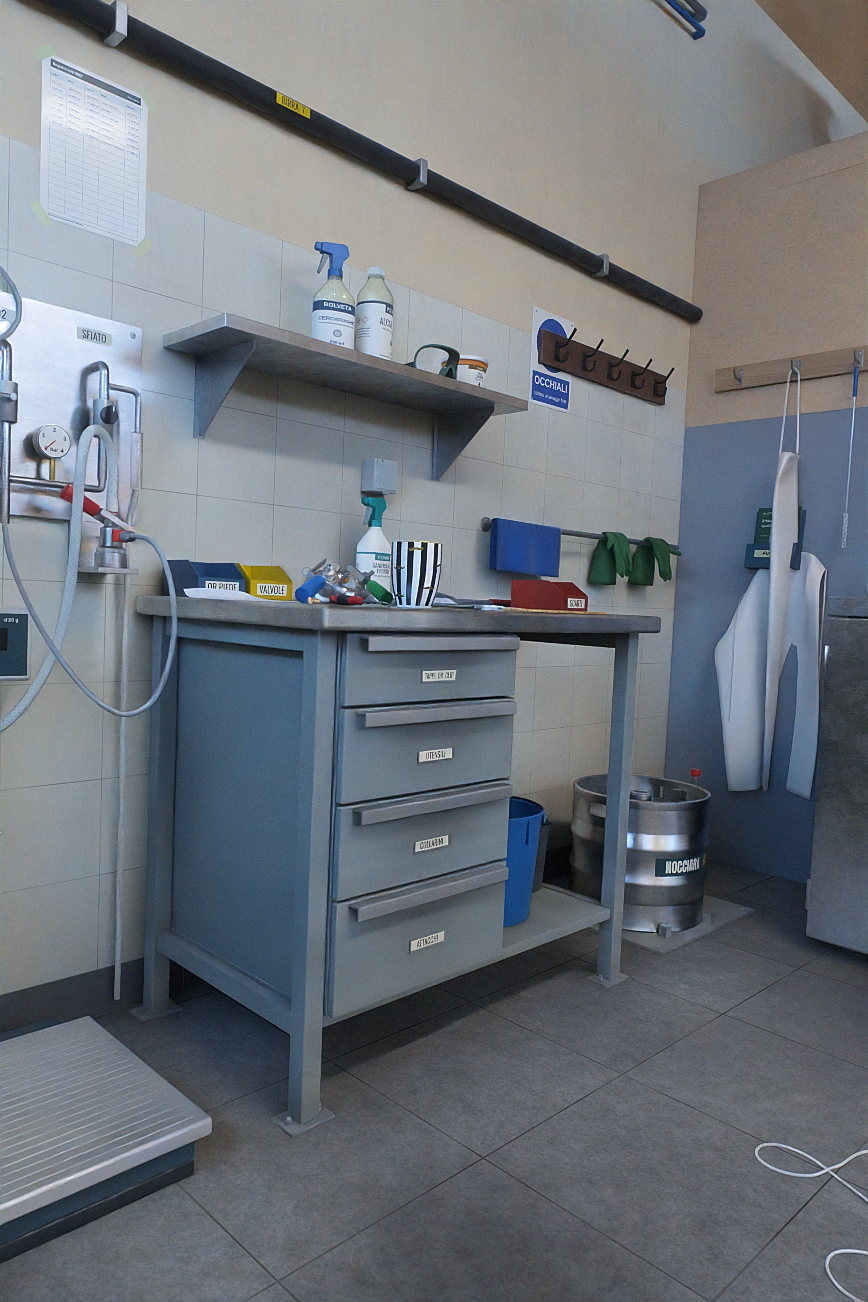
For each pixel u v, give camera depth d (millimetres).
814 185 2980
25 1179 1218
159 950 1875
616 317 2983
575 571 2927
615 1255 1251
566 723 2953
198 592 1765
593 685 3044
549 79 2662
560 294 2771
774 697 3001
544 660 2847
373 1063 1739
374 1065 1731
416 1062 1749
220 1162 1417
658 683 3333
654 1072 1751
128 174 1796
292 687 1592
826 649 2350
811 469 2998
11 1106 1385
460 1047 1816
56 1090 1434
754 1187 1413
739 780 3050
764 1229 1318
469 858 1736
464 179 2449
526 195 2629
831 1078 1757
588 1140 1518
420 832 1637
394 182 2278
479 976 2164
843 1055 1852
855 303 2892
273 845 1639
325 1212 1313
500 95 2523
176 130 1862
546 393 2753
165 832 1878
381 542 2176
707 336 3259
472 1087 1668
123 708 1836
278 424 2088
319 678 1475
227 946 1753
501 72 2519
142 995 1951
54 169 1696
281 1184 1371
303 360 1928
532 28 2595
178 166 1870
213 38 1904
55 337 1710
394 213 2285
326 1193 1355
